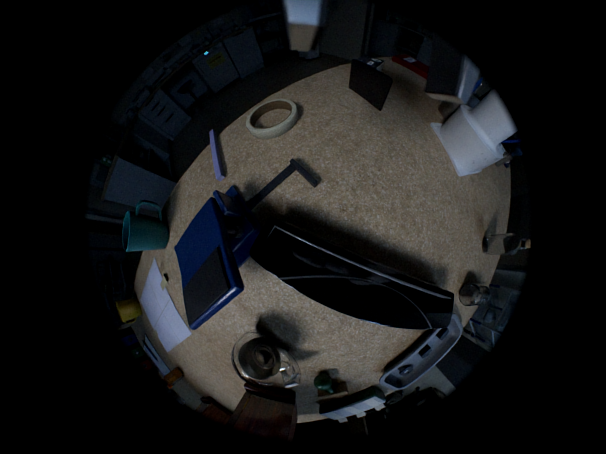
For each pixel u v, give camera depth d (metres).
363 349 0.125
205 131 1.289
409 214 0.150
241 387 0.120
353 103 0.188
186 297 0.084
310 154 0.177
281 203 0.169
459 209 0.139
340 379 0.116
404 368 0.100
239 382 0.124
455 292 0.118
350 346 0.129
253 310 0.151
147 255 0.192
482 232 0.123
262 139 0.191
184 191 0.197
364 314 0.091
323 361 0.127
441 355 0.083
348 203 0.161
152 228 0.147
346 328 0.135
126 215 0.108
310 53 1.248
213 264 0.086
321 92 0.200
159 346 0.146
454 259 0.129
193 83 1.149
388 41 0.924
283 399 0.098
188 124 1.432
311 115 0.190
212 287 0.077
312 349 0.133
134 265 1.168
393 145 0.167
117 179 0.412
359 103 0.187
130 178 0.549
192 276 0.094
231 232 0.131
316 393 0.112
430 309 0.086
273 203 0.171
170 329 0.153
